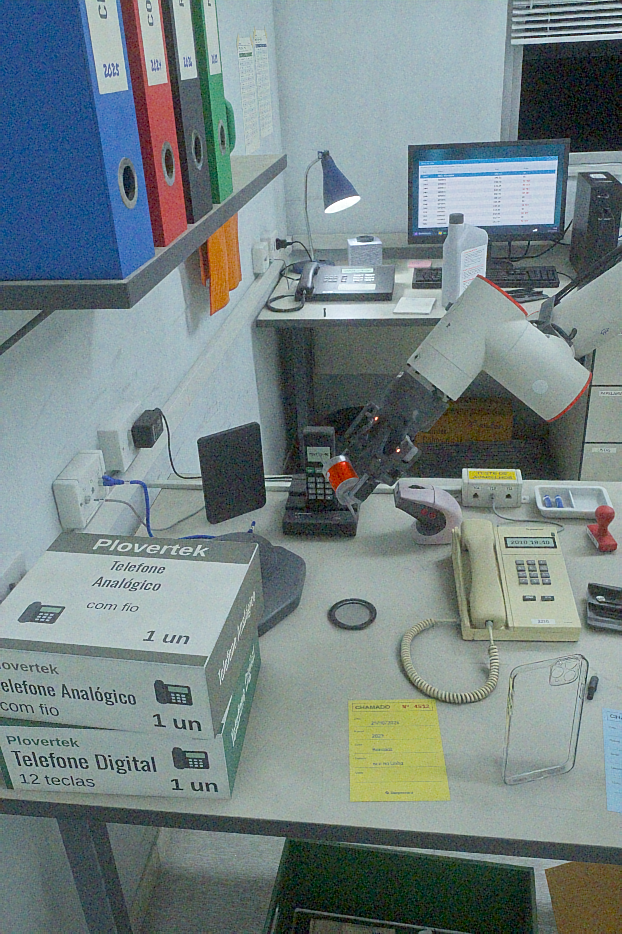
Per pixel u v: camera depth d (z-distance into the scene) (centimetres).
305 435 127.2
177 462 171.0
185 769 84.6
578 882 130.4
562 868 133.7
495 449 293.0
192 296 179.7
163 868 162.3
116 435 128.3
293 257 302.1
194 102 76.7
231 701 86.4
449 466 287.4
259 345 252.8
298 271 280.2
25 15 52.2
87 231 58.4
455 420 301.9
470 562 112.0
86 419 124.6
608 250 246.6
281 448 295.1
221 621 82.6
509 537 118.3
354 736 93.1
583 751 89.5
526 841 80.0
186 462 177.5
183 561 92.7
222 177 87.4
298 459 318.7
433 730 93.3
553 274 256.7
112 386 134.7
